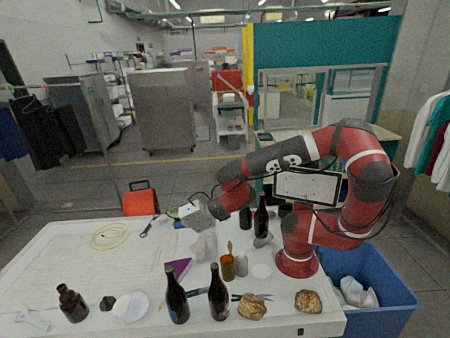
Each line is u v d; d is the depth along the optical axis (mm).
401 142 2956
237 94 5614
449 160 1773
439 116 1820
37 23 4204
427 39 2504
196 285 1130
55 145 2451
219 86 6131
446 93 1848
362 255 1683
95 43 6147
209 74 9243
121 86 6376
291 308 1010
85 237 1456
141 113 4285
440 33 2362
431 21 2436
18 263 1302
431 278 2052
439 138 1819
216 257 1278
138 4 9965
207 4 21917
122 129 6006
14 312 1053
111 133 5076
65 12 5014
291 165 757
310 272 1152
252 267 1209
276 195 1050
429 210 2622
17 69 3696
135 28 9357
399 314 1262
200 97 7992
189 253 1311
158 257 1289
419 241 2429
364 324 1295
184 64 7509
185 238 1417
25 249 1394
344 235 848
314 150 718
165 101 4209
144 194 2064
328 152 718
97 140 4585
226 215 937
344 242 875
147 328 962
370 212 686
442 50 2350
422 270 2125
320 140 709
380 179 591
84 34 5663
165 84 4071
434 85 2456
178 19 21487
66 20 5023
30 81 3935
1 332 983
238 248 1328
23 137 2239
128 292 1107
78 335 952
